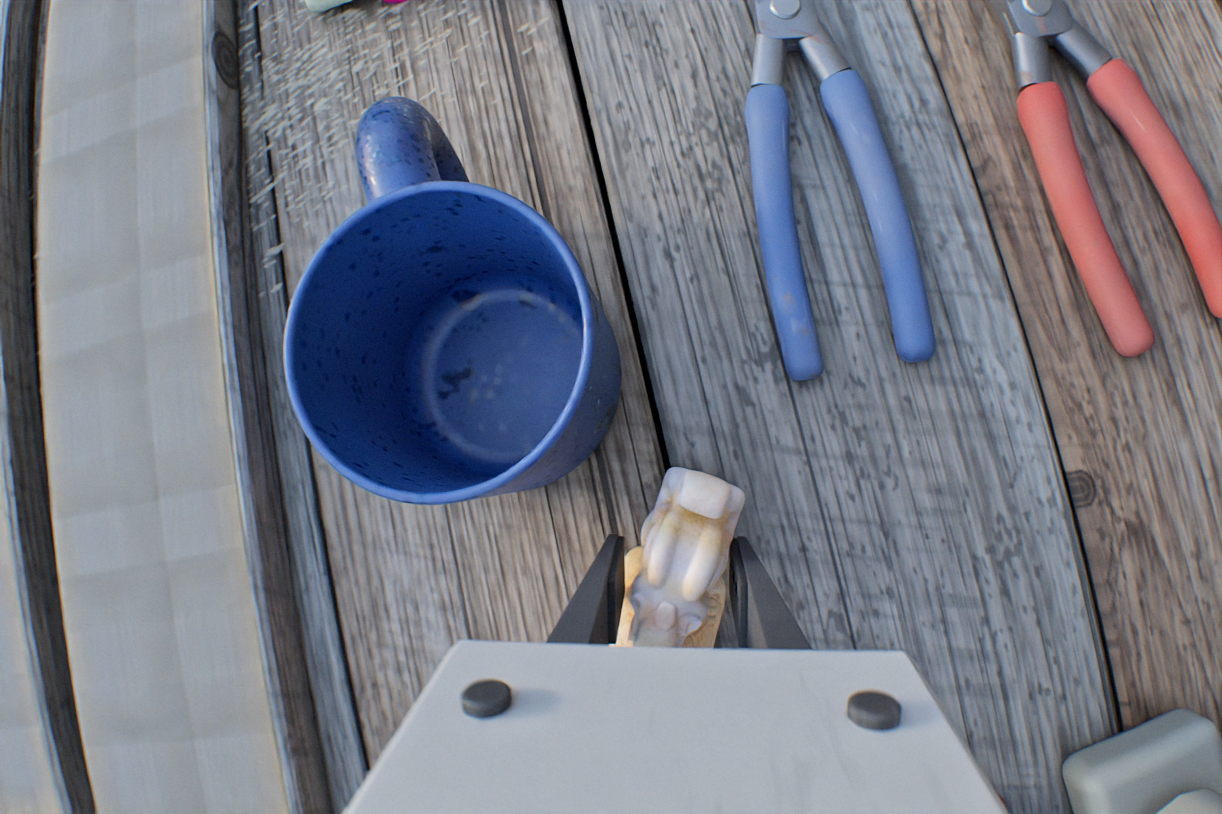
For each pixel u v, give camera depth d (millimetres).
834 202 243
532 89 264
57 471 248
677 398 242
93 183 261
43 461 272
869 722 72
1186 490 215
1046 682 215
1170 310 223
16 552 249
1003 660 218
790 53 252
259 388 257
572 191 257
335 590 252
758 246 245
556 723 75
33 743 237
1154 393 220
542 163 260
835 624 227
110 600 238
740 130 251
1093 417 223
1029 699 215
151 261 252
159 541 238
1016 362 229
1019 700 216
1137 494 218
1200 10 232
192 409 242
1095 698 212
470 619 243
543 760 69
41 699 241
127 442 245
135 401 246
